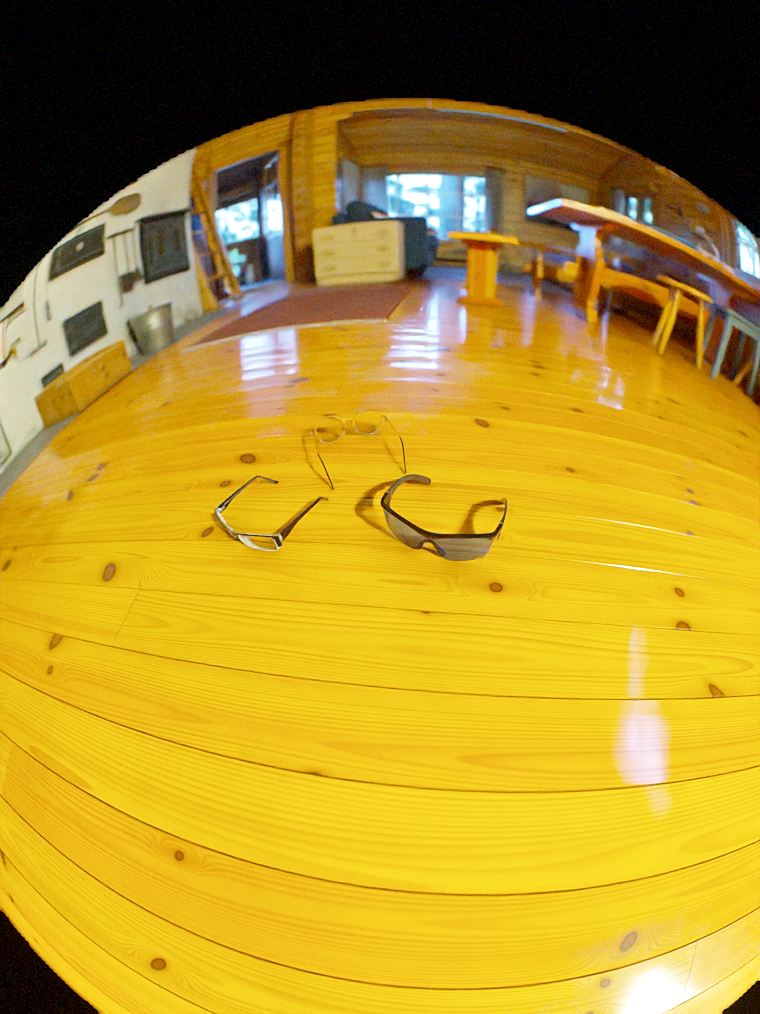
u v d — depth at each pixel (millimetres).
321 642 408
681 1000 138
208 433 713
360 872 273
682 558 484
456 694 372
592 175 2044
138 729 339
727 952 160
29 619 425
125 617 428
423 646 405
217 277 2188
